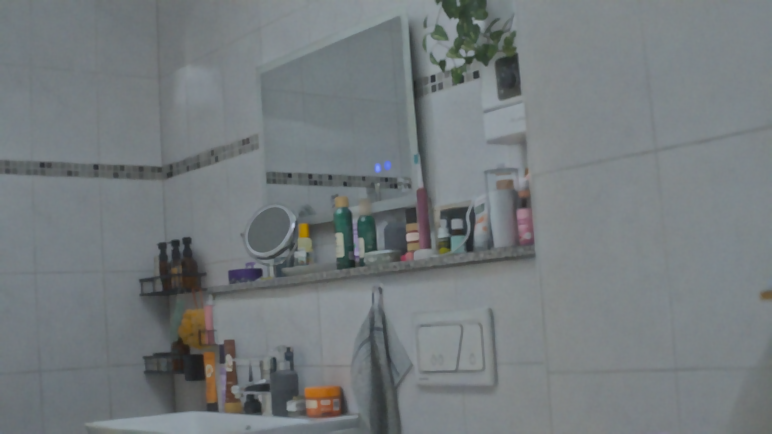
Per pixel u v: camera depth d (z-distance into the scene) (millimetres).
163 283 3415
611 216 1574
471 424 2124
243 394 2559
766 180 1362
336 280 2498
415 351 2248
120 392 3472
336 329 2498
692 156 1458
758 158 1373
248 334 2816
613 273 1569
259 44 3190
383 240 2694
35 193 3368
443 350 2176
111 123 3582
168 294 3625
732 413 1395
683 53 1472
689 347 1456
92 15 3583
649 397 1509
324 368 2535
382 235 2699
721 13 1420
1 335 3229
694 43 1456
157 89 3718
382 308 2362
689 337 1456
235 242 3281
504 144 2293
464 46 2242
